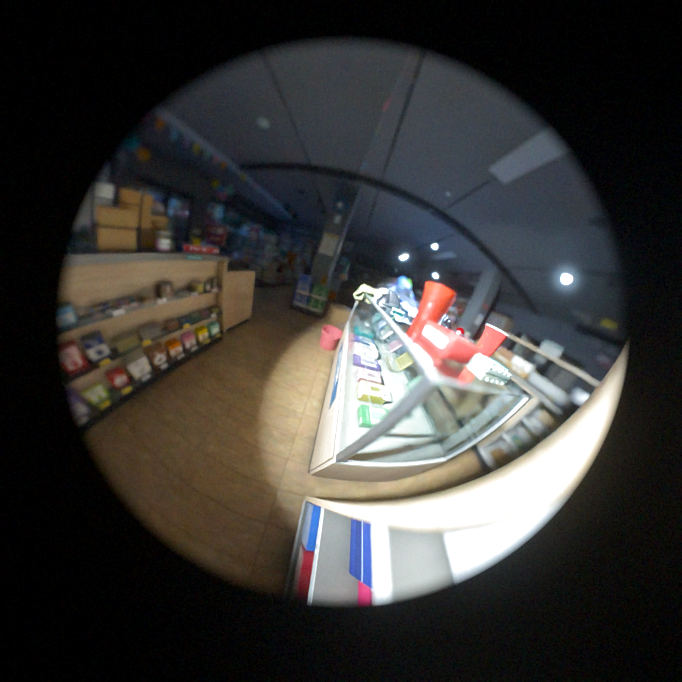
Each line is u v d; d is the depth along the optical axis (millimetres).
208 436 388
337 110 483
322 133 810
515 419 455
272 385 920
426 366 142
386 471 290
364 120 565
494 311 3856
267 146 1009
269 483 341
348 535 106
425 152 731
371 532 93
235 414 584
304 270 6032
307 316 2496
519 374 638
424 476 499
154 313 398
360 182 1648
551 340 1431
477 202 985
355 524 127
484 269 2423
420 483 455
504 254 1471
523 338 1458
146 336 331
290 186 2285
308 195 2647
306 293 2446
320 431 569
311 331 2009
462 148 470
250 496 252
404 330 3359
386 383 637
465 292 5467
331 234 2229
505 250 1369
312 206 3302
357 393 514
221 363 853
